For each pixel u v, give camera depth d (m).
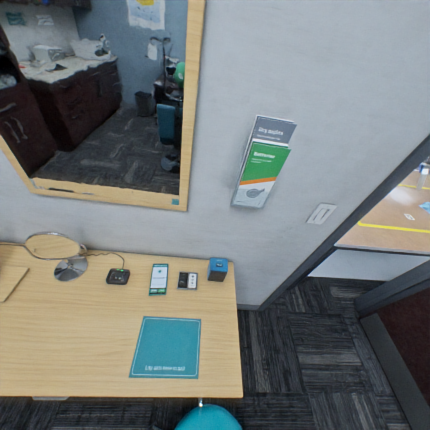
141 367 0.667
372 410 1.255
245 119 0.507
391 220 1.469
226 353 0.738
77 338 0.697
